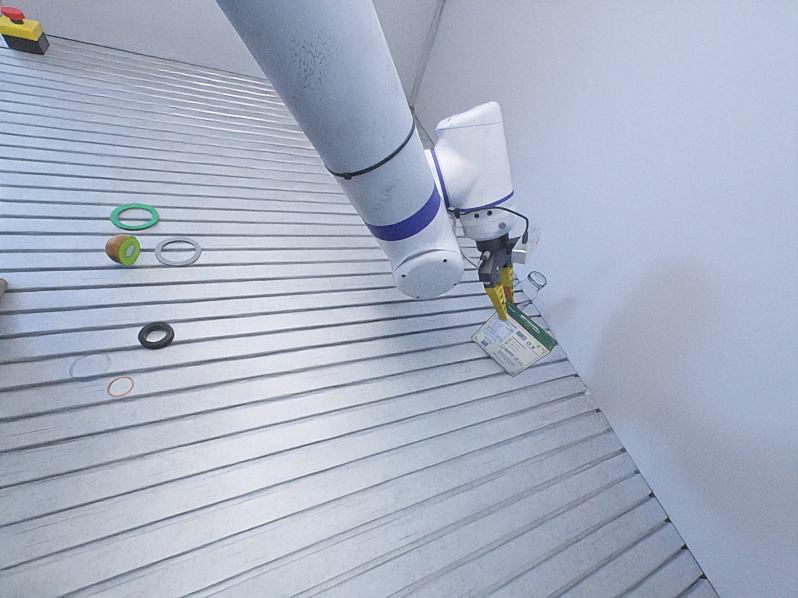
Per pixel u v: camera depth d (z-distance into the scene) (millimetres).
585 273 733
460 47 1079
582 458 639
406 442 552
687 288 562
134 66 970
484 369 696
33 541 363
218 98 1007
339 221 838
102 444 430
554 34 757
